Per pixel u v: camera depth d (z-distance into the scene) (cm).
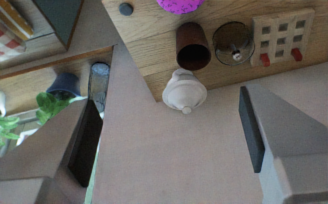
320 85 68.6
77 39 112.6
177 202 58.6
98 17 120.3
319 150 6.7
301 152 6.7
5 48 86.3
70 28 113.8
